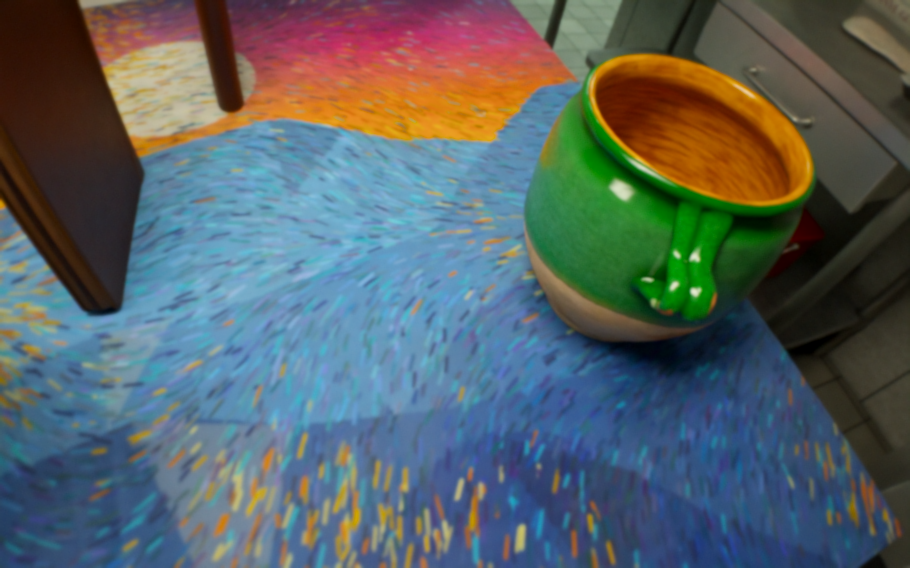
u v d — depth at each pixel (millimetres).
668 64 503
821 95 828
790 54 855
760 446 568
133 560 411
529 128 838
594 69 463
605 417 560
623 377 593
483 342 591
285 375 532
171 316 549
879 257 1359
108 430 470
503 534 475
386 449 504
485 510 485
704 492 527
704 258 395
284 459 484
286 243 630
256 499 459
